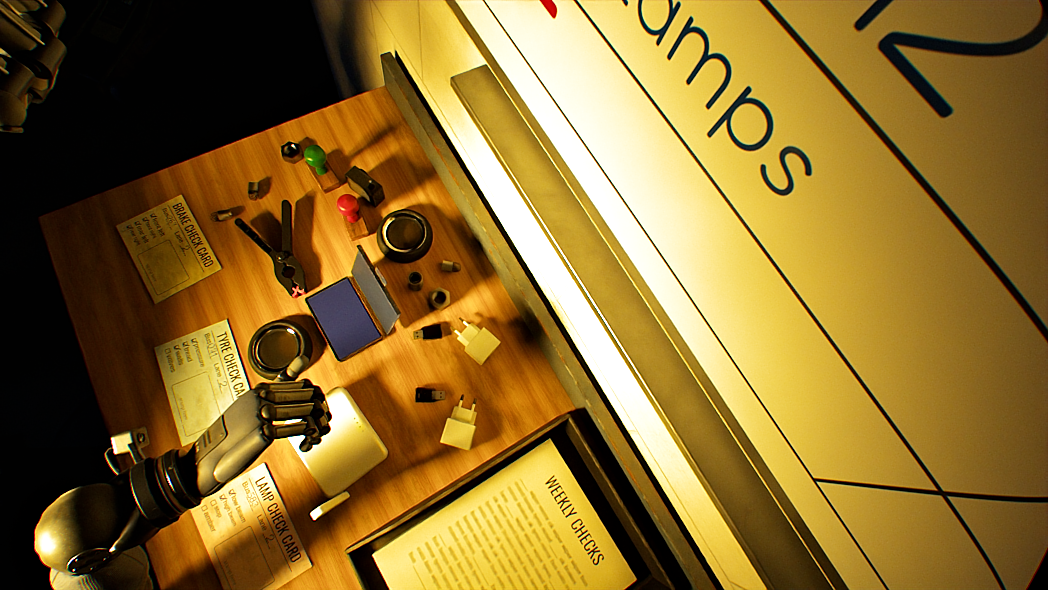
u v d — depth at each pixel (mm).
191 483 420
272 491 614
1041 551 186
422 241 729
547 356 697
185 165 749
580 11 302
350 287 702
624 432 638
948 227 173
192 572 578
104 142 1733
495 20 404
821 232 221
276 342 677
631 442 632
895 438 235
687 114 262
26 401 1434
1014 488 191
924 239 182
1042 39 126
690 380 378
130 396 634
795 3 185
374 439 621
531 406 686
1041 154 140
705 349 349
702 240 298
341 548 604
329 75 1594
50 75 213
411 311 712
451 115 680
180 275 690
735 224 267
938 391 204
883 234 195
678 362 382
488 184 674
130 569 428
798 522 342
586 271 399
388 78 790
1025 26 129
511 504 623
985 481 202
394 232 749
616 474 657
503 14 388
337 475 602
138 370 646
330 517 614
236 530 595
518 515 619
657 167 305
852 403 249
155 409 632
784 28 193
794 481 324
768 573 338
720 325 321
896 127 173
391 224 735
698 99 250
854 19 170
